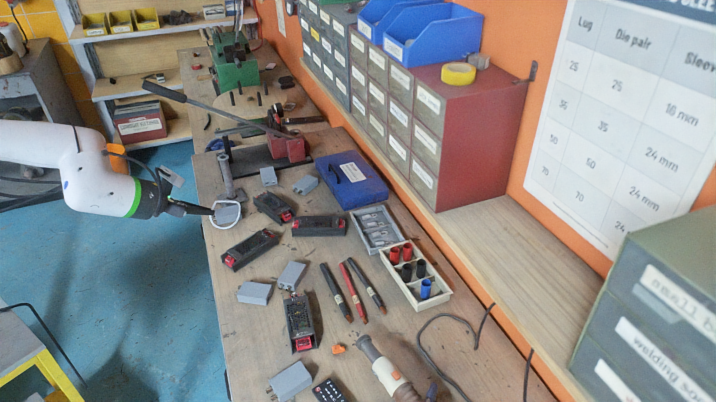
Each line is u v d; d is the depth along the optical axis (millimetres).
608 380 505
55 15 2894
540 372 922
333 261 1188
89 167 996
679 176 540
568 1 633
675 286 399
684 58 503
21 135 958
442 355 954
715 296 371
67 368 1937
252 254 1186
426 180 828
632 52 560
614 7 569
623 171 613
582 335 528
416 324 1020
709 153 501
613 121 610
